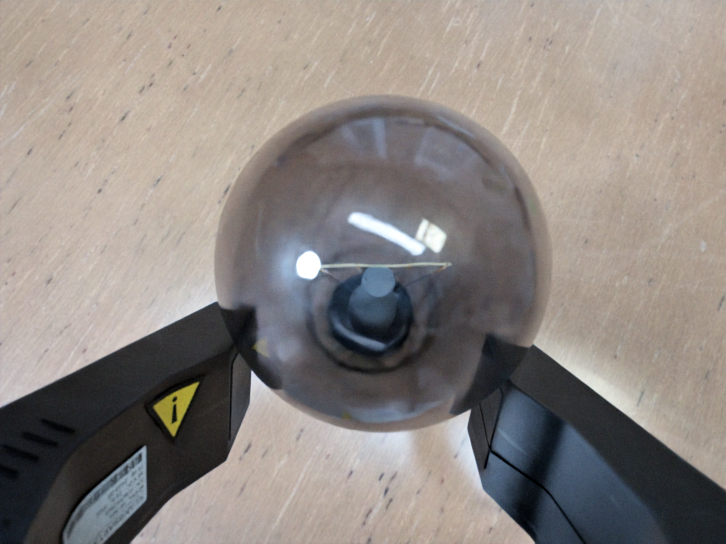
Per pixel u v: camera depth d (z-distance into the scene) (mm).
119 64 197
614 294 178
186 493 155
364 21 207
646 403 168
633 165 193
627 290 179
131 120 190
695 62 208
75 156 185
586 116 199
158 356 87
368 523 154
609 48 208
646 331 175
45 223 177
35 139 186
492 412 100
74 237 176
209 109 193
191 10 205
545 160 192
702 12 216
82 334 167
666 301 178
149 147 187
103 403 73
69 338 166
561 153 193
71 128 188
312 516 154
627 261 182
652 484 71
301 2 208
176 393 83
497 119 197
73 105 191
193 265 175
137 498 79
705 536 62
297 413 163
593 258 182
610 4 215
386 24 207
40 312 168
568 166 192
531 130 196
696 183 192
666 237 185
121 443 73
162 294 172
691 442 165
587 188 190
